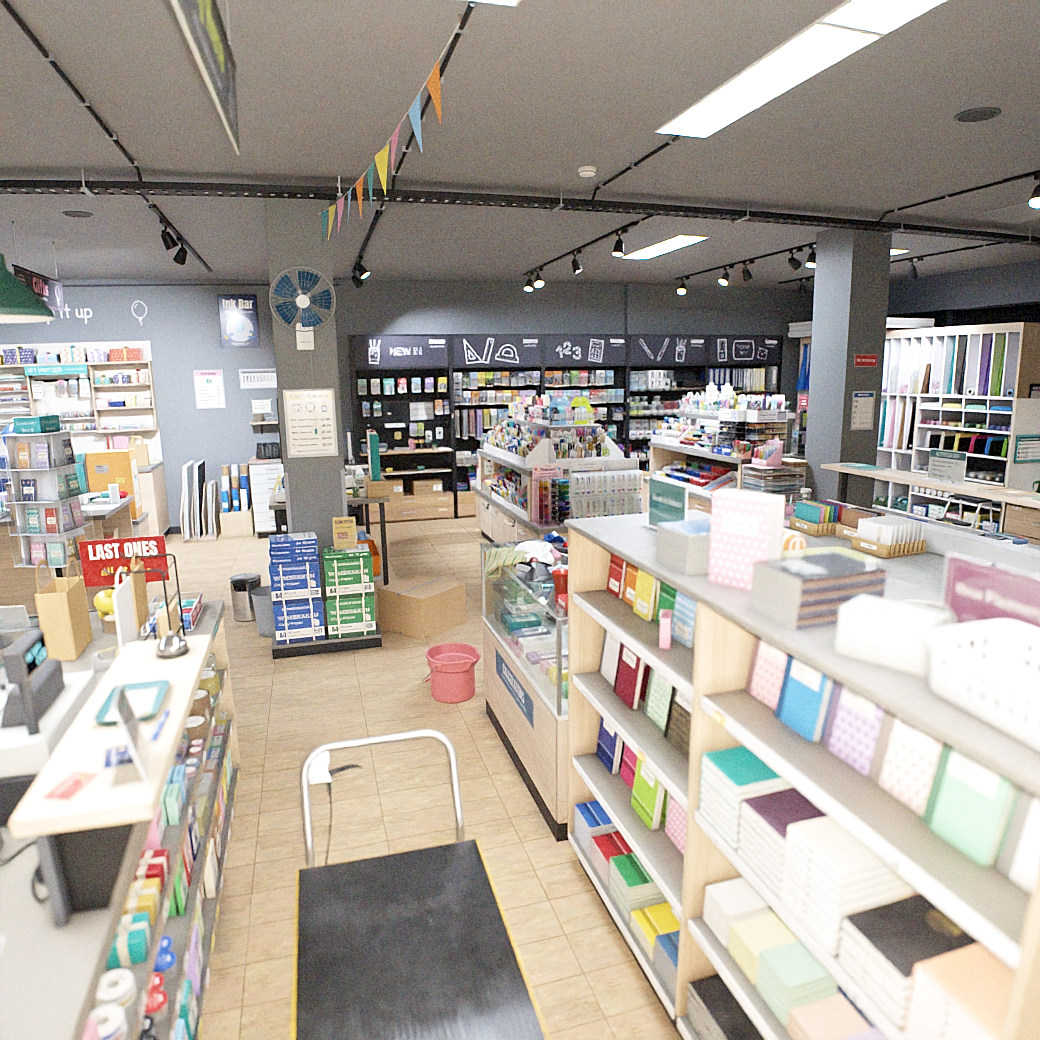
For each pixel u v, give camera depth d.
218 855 2.437
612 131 3.399
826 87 2.835
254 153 3.597
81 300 7.680
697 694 1.605
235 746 3.055
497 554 3.322
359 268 6.788
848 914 1.193
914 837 1.086
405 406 8.823
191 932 1.839
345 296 8.472
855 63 2.597
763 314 10.072
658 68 2.671
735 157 3.822
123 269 7.101
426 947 1.444
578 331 9.378
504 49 2.497
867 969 1.137
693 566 1.690
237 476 8.384
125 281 7.770
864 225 5.137
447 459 9.103
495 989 1.337
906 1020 1.054
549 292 9.166
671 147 3.651
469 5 2.147
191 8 1.236
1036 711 0.863
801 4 2.167
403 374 8.740
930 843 1.069
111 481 6.039
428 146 3.583
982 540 3.255
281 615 4.575
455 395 8.767
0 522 4.986
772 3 2.165
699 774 1.652
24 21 2.119
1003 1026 0.864
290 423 4.597
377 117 3.150
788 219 4.954
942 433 7.810
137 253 6.256
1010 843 0.987
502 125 3.296
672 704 1.977
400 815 2.926
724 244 6.500
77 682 1.704
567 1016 1.961
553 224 5.564
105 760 1.262
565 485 5.838
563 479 5.855
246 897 2.446
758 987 1.510
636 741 1.990
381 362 8.411
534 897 2.441
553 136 3.465
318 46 2.429
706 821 1.620
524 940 2.247
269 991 2.050
